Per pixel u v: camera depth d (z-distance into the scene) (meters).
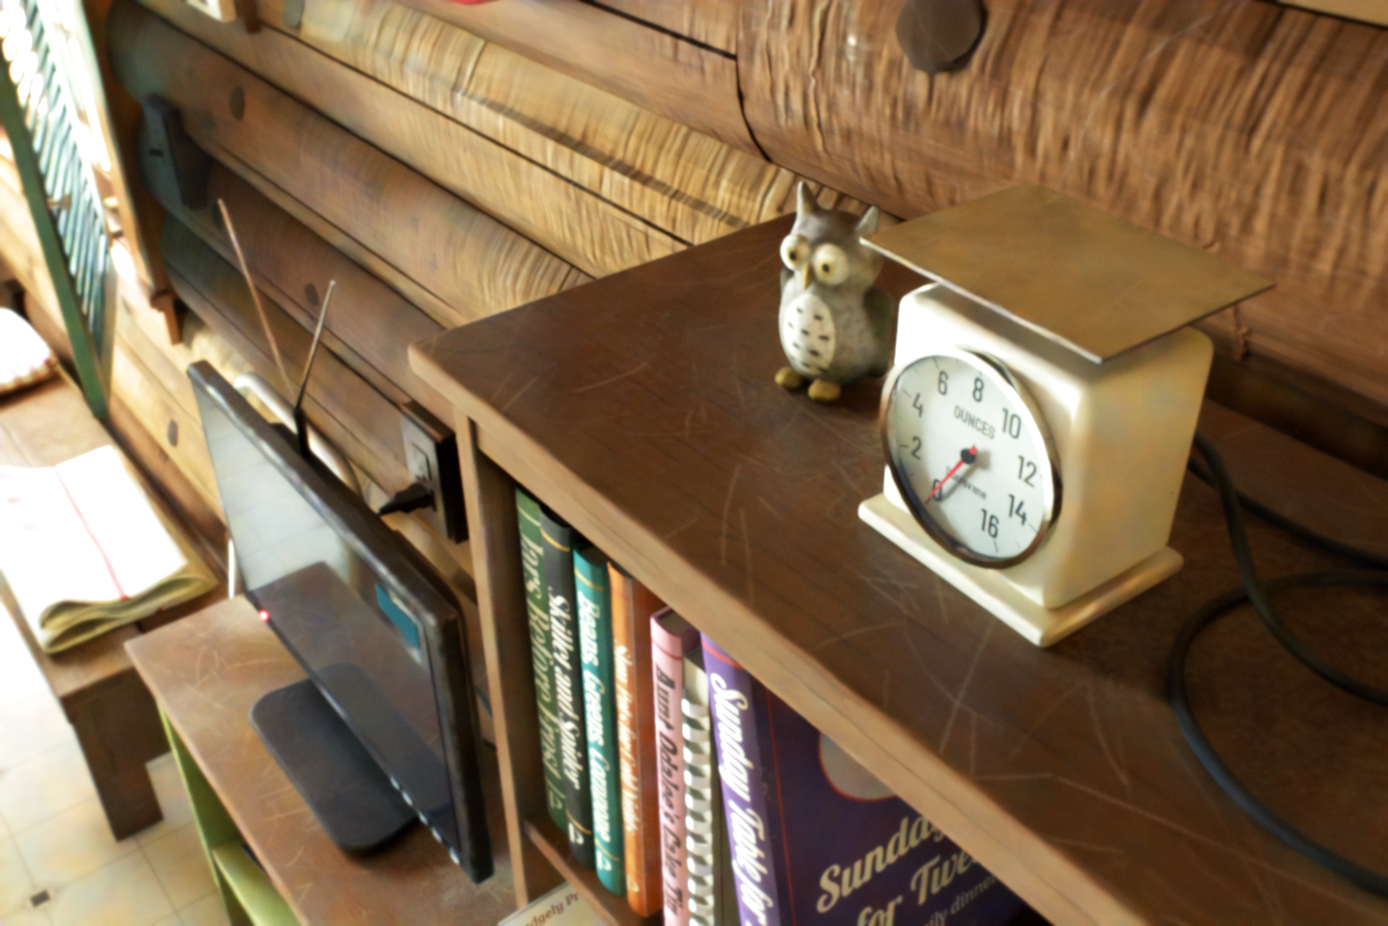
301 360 1.585
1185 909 0.347
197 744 1.205
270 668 1.288
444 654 0.887
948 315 0.426
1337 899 0.349
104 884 2.210
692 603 0.511
